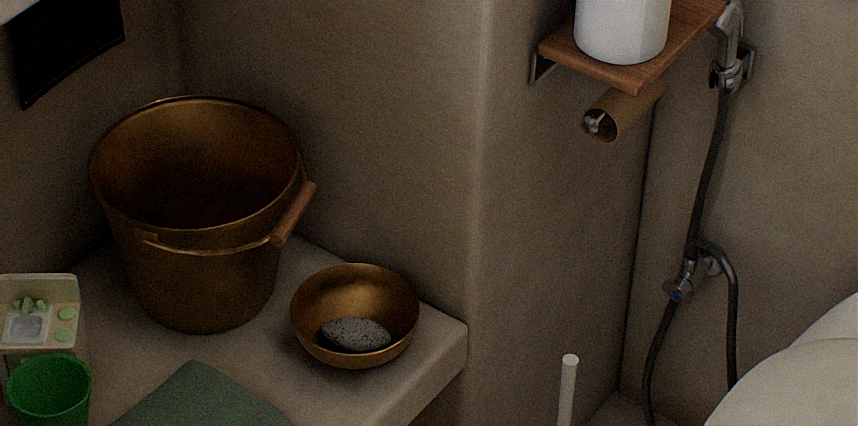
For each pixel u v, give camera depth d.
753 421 1.901
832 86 2.013
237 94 2.035
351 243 2.060
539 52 1.833
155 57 2.039
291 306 1.946
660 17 1.781
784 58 2.032
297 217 1.899
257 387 1.930
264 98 2.008
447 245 1.956
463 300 1.993
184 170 2.036
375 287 2.006
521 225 2.010
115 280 2.047
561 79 1.935
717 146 2.115
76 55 1.903
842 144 2.050
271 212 1.879
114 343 1.974
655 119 2.204
